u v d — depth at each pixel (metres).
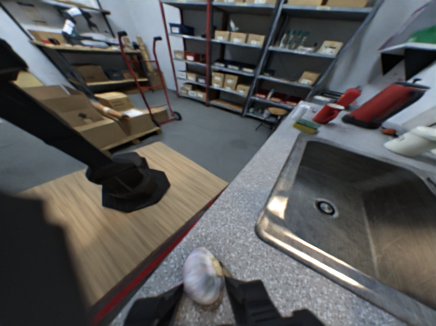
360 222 0.400
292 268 0.175
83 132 1.073
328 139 0.480
